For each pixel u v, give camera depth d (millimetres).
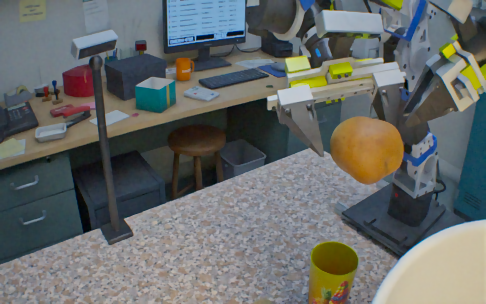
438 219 888
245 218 946
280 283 767
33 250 1586
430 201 865
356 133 459
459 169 2729
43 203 1551
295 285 762
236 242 871
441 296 307
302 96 514
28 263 775
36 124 1609
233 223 929
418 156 771
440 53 426
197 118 2610
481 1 2256
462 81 351
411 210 840
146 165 1991
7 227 1481
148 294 732
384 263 808
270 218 947
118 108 1786
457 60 377
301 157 1203
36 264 775
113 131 1594
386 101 521
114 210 849
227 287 756
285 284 764
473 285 309
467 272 303
